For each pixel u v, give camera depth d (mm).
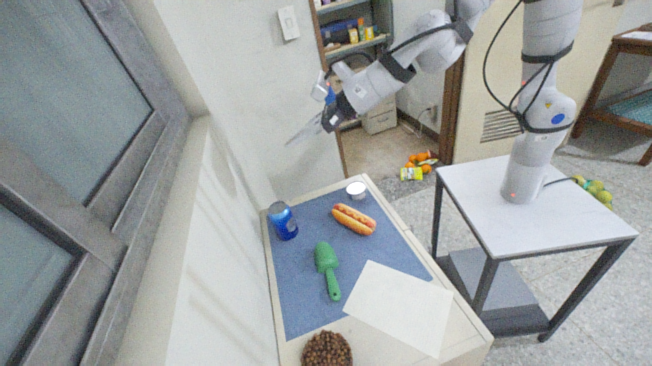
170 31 634
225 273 436
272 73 1313
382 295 605
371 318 571
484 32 1436
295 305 631
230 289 432
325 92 477
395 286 614
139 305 281
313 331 577
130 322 267
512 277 1083
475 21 432
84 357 214
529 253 679
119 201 388
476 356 531
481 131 1828
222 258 446
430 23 407
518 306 1001
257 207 941
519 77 1603
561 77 1616
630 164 1715
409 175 2034
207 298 346
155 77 629
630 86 2122
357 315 583
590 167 1767
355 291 626
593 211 717
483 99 1680
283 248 777
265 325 547
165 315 265
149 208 374
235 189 712
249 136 1464
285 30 1192
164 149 553
